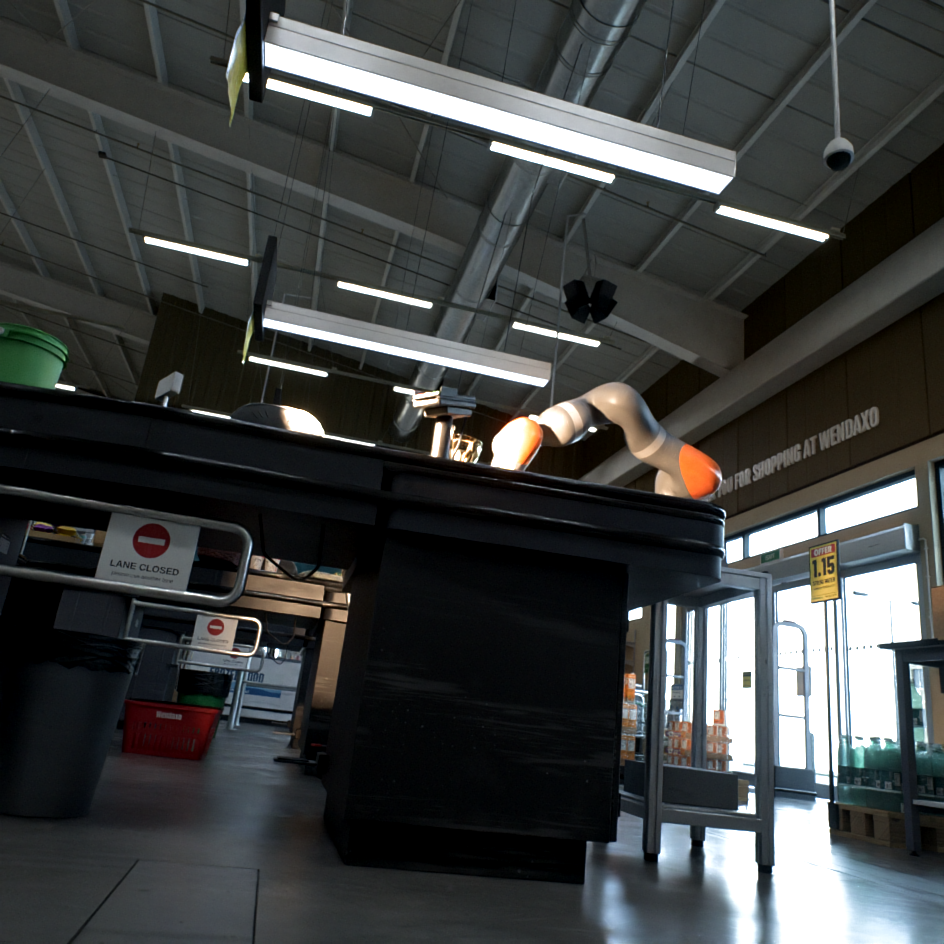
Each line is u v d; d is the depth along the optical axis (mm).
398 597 1700
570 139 2853
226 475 1650
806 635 7292
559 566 1815
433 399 1825
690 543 1809
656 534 1805
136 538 1619
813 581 4136
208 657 9821
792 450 8682
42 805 1673
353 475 1718
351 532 1798
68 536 3581
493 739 1666
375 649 1657
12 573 1535
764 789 2203
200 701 5402
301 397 14348
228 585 3546
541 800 1655
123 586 1579
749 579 2388
